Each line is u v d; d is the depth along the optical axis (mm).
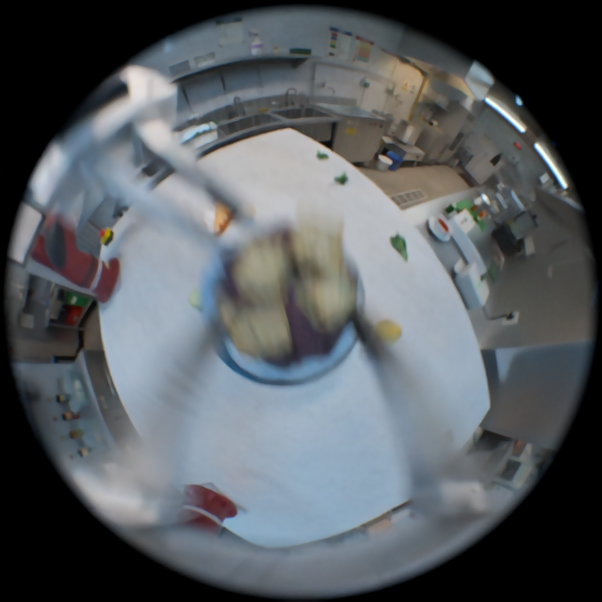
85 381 312
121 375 316
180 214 66
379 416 340
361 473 293
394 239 442
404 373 53
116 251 417
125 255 413
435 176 2021
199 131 682
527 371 171
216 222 405
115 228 448
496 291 527
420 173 1957
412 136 1322
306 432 328
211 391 340
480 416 315
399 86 643
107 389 440
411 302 410
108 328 346
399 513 436
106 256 411
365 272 422
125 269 400
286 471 295
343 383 359
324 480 288
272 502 254
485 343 416
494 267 555
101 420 277
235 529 180
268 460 302
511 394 237
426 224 568
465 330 398
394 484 271
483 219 673
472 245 471
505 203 497
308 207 463
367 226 457
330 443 321
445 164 2348
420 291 419
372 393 354
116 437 296
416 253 447
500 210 681
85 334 1081
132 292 383
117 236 436
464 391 348
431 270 437
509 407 232
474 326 473
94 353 452
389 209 483
